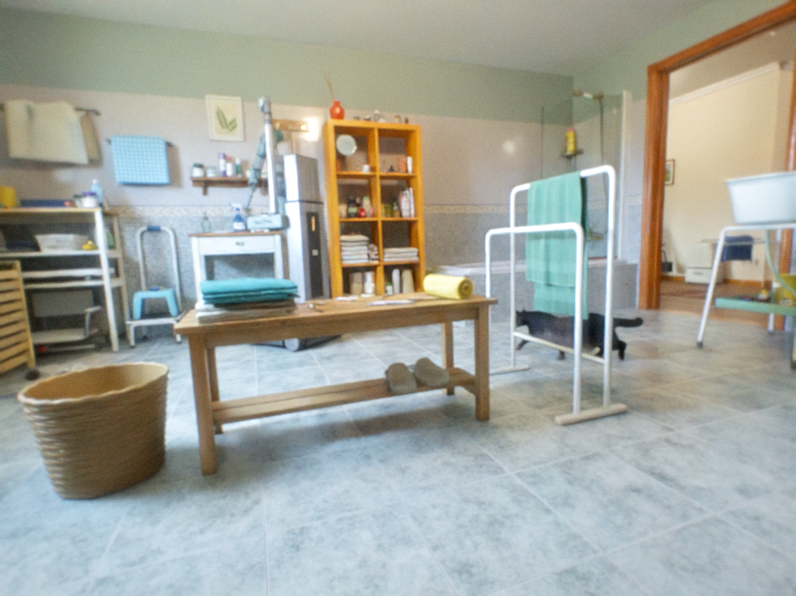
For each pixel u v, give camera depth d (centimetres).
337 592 81.3
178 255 335.3
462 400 177.6
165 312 331.7
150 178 313.0
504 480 117.2
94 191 291.9
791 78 480.4
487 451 133.7
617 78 390.6
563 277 173.1
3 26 284.6
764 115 489.6
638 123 372.9
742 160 514.8
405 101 383.8
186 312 341.9
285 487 117.7
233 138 337.5
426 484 116.7
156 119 319.7
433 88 391.3
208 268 343.7
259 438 148.8
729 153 527.9
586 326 219.8
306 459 132.8
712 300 417.4
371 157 357.9
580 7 309.5
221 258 346.1
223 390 201.4
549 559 87.7
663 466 121.4
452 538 95.0
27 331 254.1
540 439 140.5
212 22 311.7
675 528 95.6
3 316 231.9
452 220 412.4
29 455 142.3
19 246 292.8
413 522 100.9
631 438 138.9
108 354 280.5
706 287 519.4
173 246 330.1
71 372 133.3
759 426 144.1
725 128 530.0
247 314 125.4
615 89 393.6
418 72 384.8
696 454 127.3
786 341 253.1
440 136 398.2
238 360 255.3
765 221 216.3
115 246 320.2
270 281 138.5
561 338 226.2
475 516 102.3
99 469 114.2
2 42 285.4
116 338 292.0
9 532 102.7
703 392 176.8
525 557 88.5
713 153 545.8
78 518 107.2
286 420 163.5
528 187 190.3
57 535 100.9
